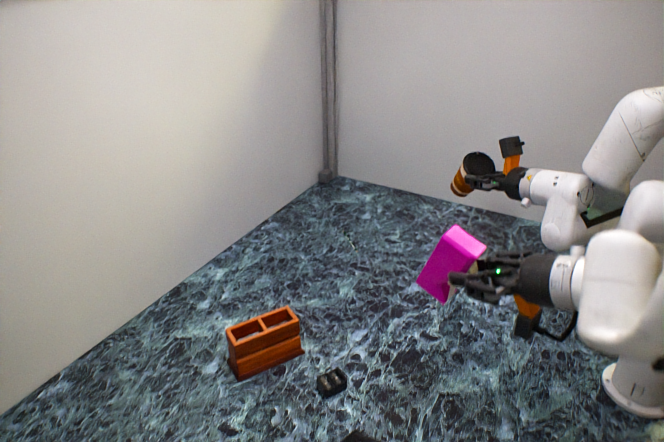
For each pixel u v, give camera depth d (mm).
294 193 1624
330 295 1194
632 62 1179
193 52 1095
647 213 743
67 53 849
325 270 1282
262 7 1259
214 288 1223
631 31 1153
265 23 1285
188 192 1191
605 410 898
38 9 790
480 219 1498
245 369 968
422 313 1133
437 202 1596
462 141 1487
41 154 853
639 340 471
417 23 1396
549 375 970
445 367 991
